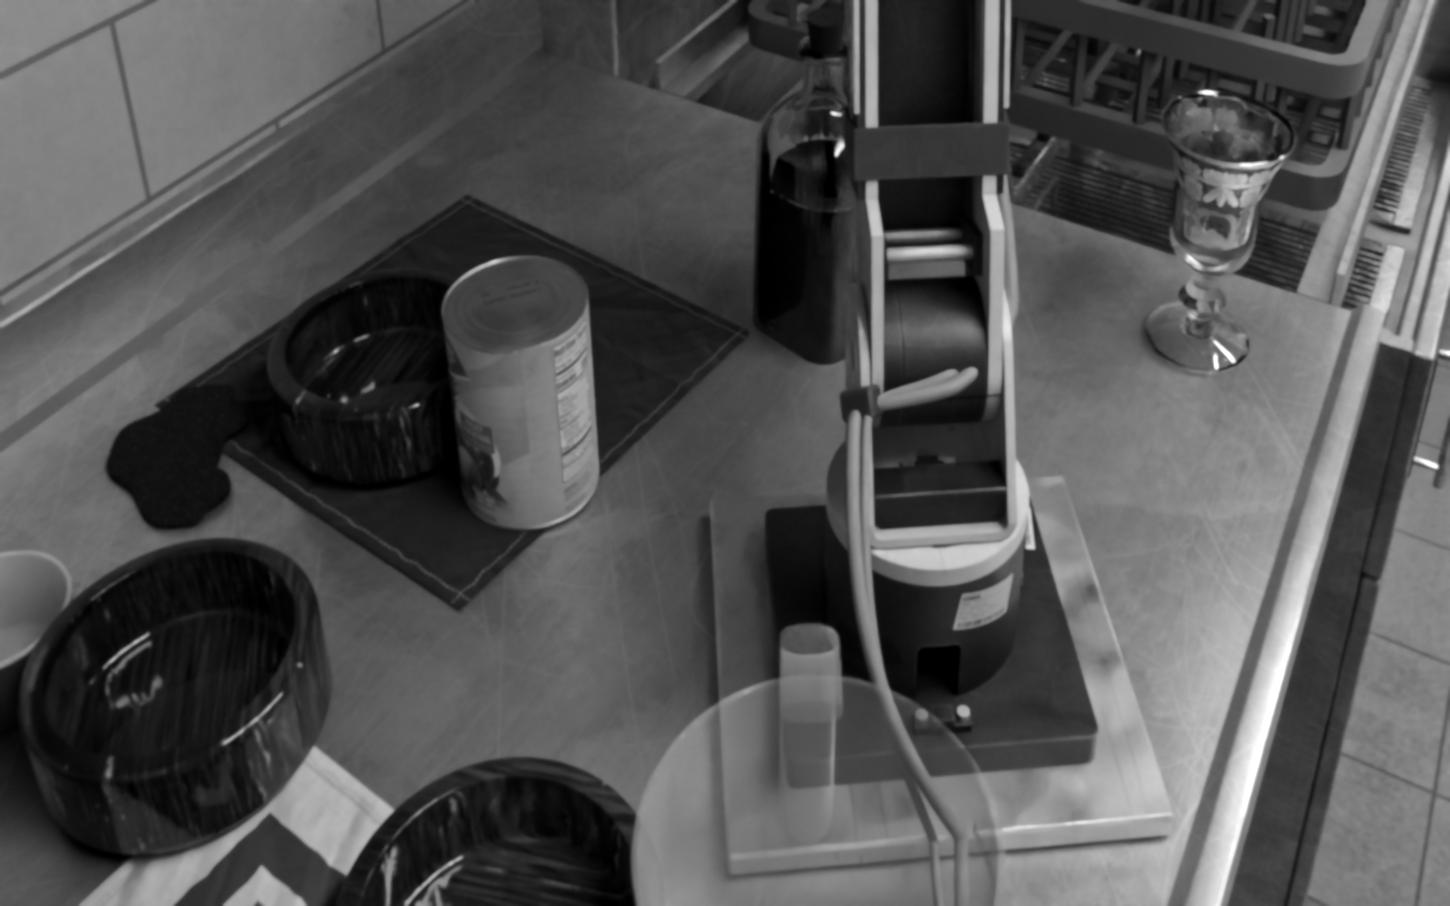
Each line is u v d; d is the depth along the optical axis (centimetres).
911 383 63.0
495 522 77.4
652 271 96.8
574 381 75.4
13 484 79.6
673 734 67.4
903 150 62.5
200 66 91.3
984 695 66.0
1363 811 172.0
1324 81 100.2
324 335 85.9
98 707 66.2
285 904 60.1
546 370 73.6
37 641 65.4
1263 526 79.0
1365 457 98.6
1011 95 112.5
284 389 78.6
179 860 61.6
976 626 64.5
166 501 78.3
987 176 63.3
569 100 115.1
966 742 64.0
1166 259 99.1
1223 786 65.0
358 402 83.3
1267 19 106.3
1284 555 76.7
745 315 93.2
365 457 78.1
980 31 64.4
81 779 59.3
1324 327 93.3
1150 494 80.8
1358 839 169.0
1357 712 183.5
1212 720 68.7
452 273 95.9
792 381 88.0
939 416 64.1
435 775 65.4
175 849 61.3
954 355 63.0
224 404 84.3
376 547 76.3
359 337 87.7
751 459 82.4
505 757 66.3
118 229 88.3
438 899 58.9
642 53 121.4
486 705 68.5
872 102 62.1
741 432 84.2
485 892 59.2
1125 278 97.2
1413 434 96.2
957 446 67.9
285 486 79.7
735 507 77.6
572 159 108.0
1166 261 98.9
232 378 86.9
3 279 81.9
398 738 67.0
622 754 66.5
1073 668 67.4
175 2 88.6
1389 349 94.8
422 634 71.9
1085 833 62.8
